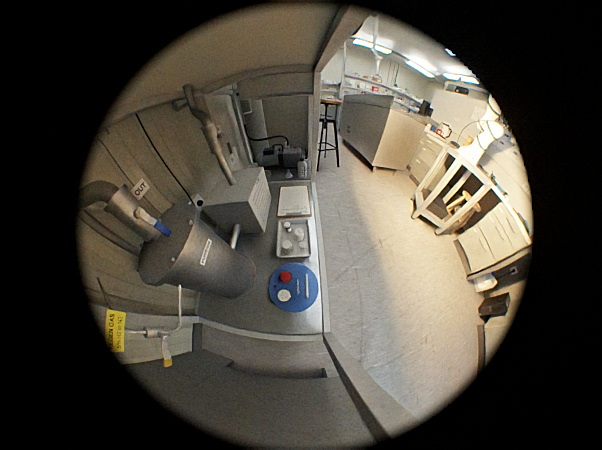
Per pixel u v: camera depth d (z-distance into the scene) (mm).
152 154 217
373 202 1010
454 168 385
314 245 629
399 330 433
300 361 393
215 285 292
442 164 724
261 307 453
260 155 936
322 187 1114
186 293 421
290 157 944
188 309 399
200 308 411
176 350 209
